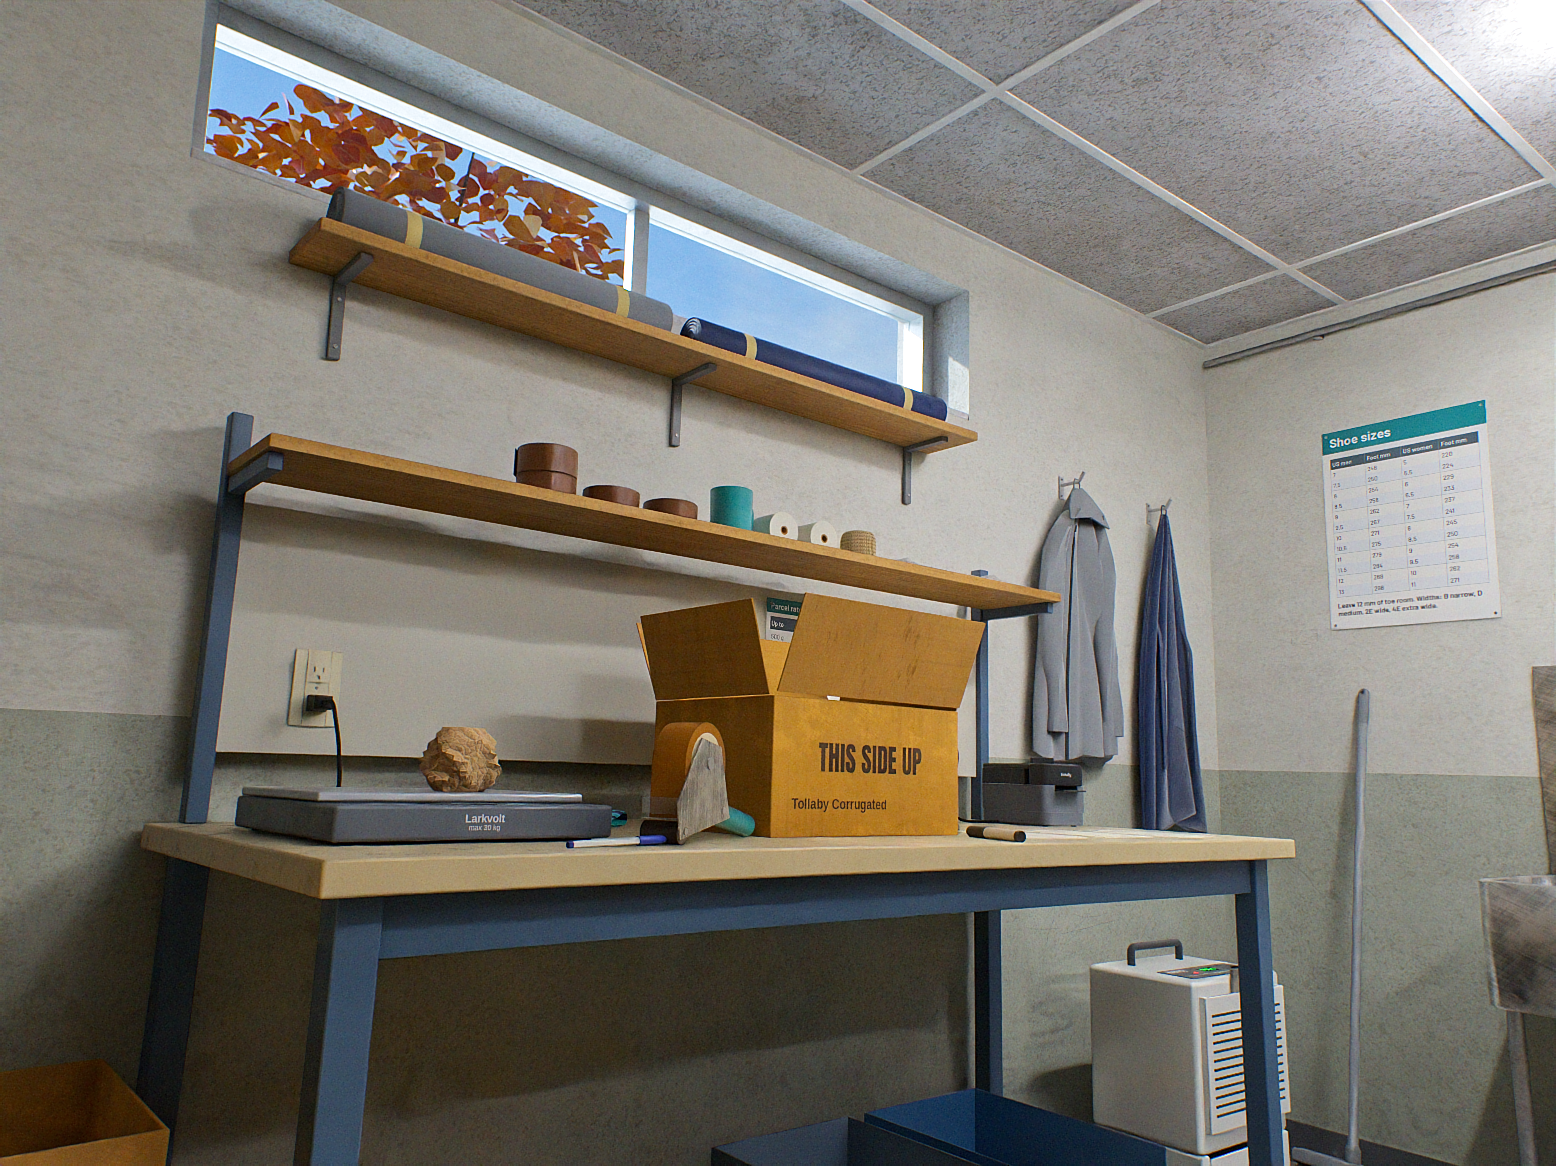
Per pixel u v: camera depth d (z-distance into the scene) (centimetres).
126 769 160.6
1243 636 344.2
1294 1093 316.6
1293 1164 311.4
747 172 248.6
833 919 146.4
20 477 156.7
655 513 188.8
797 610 236.6
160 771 163.2
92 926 156.2
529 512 184.2
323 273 185.6
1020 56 224.0
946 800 181.8
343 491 174.0
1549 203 276.0
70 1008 153.7
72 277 163.4
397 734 180.2
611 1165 201.3
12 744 152.8
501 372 204.6
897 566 224.8
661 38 221.6
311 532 175.2
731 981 221.9
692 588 220.3
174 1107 152.3
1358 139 250.3
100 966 156.3
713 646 168.8
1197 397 361.9
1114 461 328.0
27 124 162.3
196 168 175.7
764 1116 223.4
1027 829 217.0
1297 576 333.9
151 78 173.2
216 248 176.1
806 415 249.3
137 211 169.7
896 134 251.4
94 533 161.3
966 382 290.3
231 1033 165.4
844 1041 238.6
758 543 203.2
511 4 212.9
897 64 227.3
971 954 266.4
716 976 219.8
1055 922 287.4
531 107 219.2
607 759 203.9
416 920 112.0
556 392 211.4
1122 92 234.8
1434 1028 292.4
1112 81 231.3
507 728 192.2
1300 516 335.6
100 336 164.7
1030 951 280.0
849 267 282.1
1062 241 298.3
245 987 167.2
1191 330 353.8
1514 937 240.1
